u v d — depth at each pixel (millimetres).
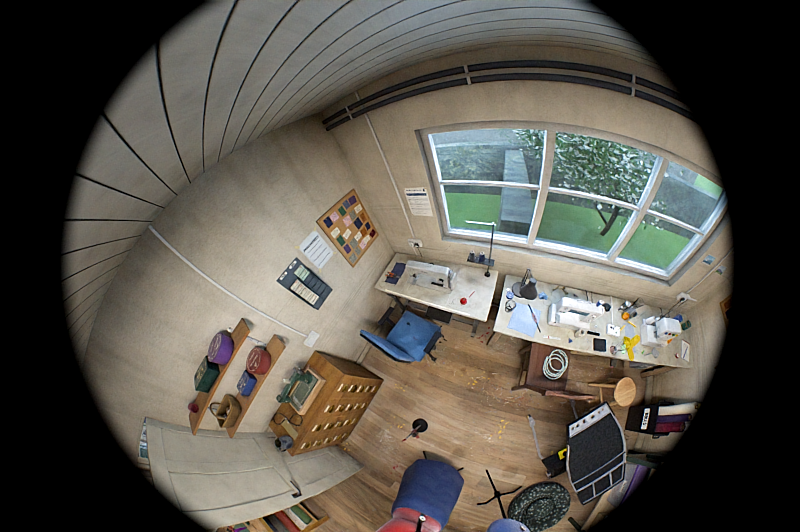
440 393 1589
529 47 244
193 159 323
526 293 970
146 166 123
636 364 670
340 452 1254
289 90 362
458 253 1688
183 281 543
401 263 2027
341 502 776
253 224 865
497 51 332
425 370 1821
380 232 1957
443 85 570
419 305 2433
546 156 676
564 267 1104
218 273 725
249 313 919
